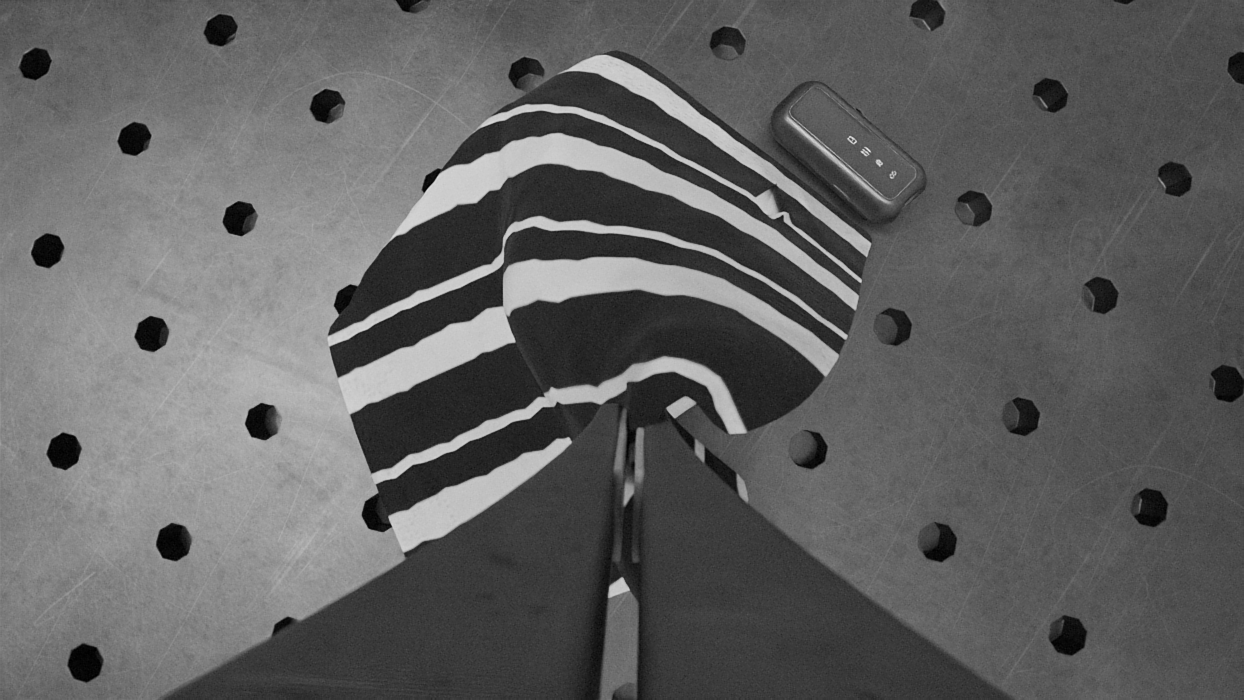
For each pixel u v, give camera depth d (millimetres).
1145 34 224
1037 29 225
